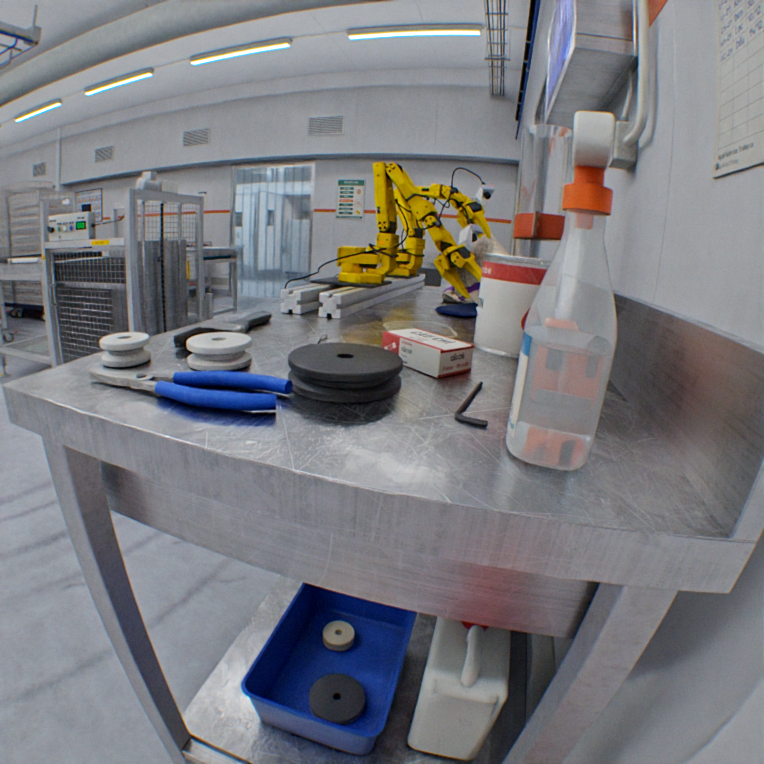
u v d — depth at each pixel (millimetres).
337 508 241
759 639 203
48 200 4370
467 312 813
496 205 5582
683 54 400
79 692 753
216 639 1000
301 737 598
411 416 328
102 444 292
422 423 317
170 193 2181
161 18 2968
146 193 2005
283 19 3755
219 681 689
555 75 836
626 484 237
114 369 389
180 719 542
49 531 1284
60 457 351
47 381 342
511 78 4745
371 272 868
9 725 609
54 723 656
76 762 588
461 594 320
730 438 198
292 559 360
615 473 251
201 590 1165
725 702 211
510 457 270
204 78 5403
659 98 501
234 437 274
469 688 506
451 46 4258
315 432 291
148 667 473
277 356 466
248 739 581
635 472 252
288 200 9877
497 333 529
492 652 566
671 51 436
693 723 236
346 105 5450
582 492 229
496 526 215
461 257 767
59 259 2408
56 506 1427
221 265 7072
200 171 6683
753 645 207
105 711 727
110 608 414
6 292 4881
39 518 1338
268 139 5905
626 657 238
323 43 4385
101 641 914
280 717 581
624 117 624
